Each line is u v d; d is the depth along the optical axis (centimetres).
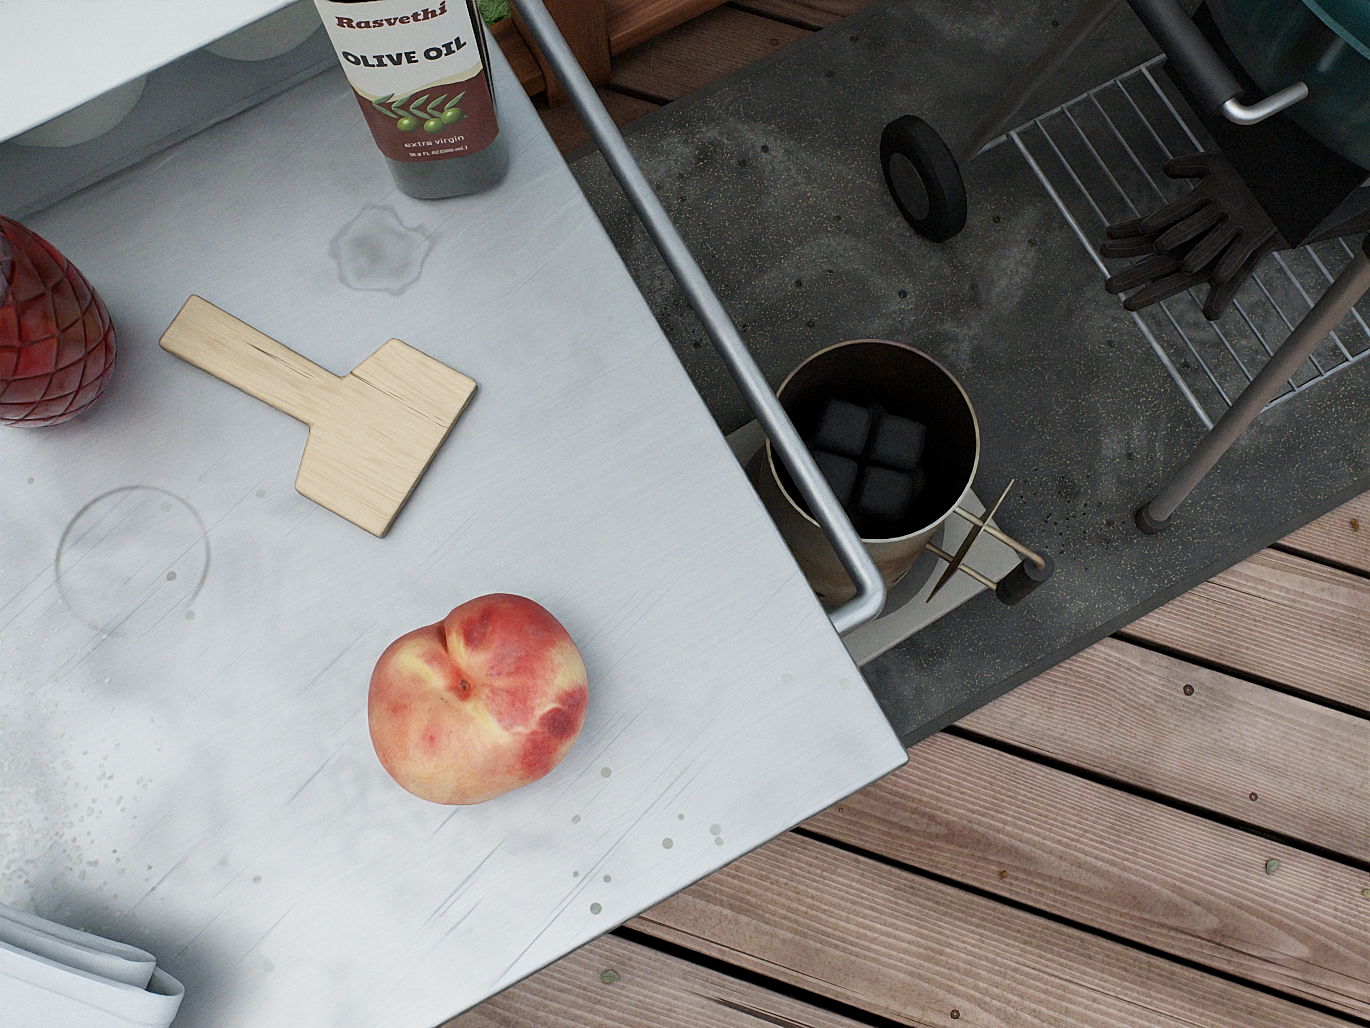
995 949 143.6
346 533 64.7
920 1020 141.9
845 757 61.9
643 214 77.0
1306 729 149.3
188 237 68.7
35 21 62.8
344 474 64.4
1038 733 149.3
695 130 167.7
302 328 67.4
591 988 142.8
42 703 62.8
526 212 68.9
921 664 150.9
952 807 147.3
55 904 60.5
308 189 69.3
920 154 150.7
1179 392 158.7
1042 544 154.3
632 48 171.1
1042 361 159.8
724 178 166.0
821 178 166.0
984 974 143.0
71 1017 52.8
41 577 64.3
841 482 126.1
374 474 64.4
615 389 66.5
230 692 62.8
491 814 61.4
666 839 61.1
